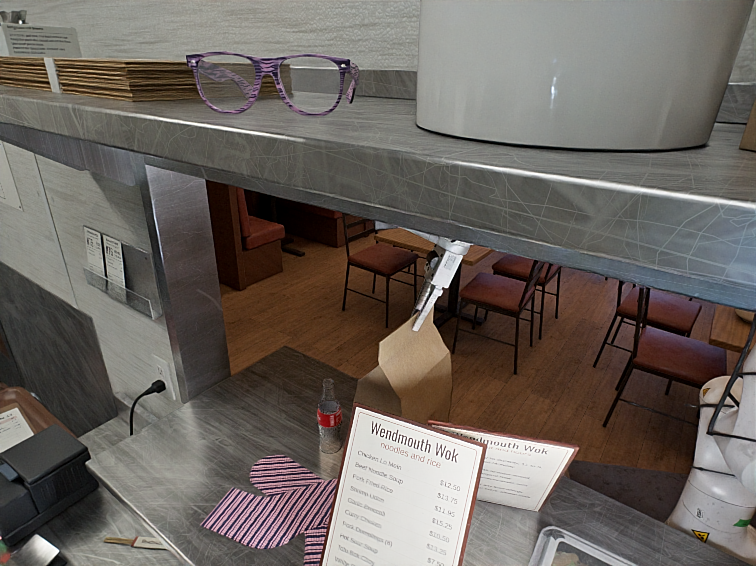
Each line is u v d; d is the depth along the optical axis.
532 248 0.510
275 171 0.276
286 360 1.320
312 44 0.595
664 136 0.232
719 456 0.887
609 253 0.182
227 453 1.005
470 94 0.246
